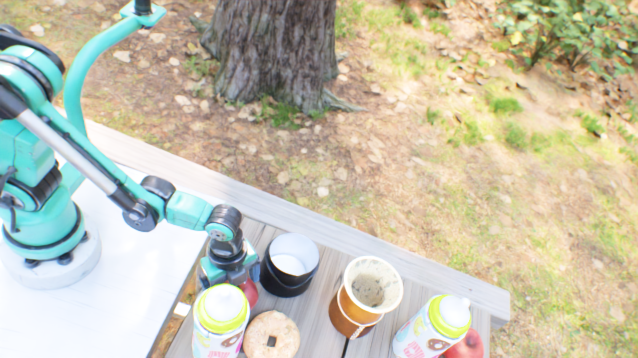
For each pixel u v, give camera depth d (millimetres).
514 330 1775
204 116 2079
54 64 465
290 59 2123
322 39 2078
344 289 717
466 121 2609
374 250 1735
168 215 560
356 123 2353
